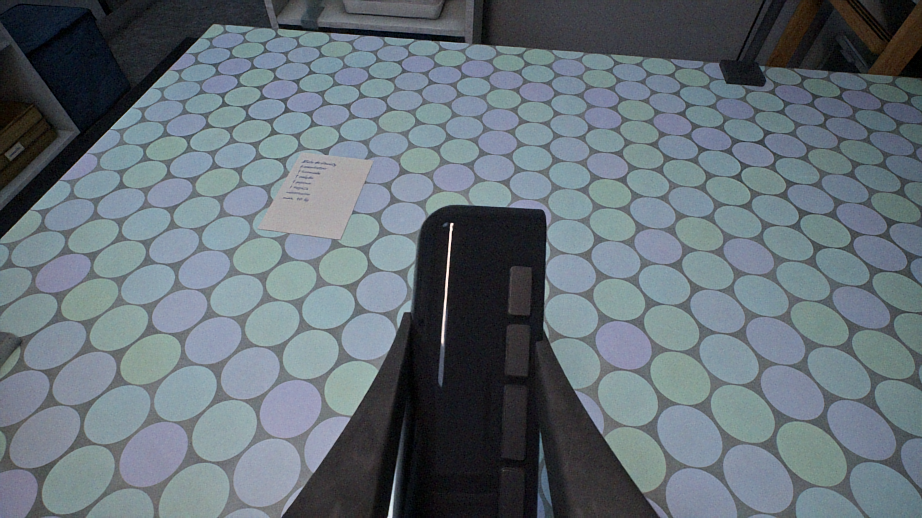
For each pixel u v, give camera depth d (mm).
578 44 1421
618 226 584
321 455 412
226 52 844
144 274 534
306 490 110
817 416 436
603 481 110
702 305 512
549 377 143
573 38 1409
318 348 477
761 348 479
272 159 660
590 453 118
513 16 1383
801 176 644
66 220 586
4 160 1622
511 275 163
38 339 482
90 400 442
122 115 729
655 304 512
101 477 400
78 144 684
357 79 790
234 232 575
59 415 433
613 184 632
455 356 160
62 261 545
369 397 137
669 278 534
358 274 536
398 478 160
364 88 773
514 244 167
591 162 660
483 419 156
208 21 2644
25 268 539
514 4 1357
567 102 751
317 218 588
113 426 427
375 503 108
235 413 435
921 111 741
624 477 111
